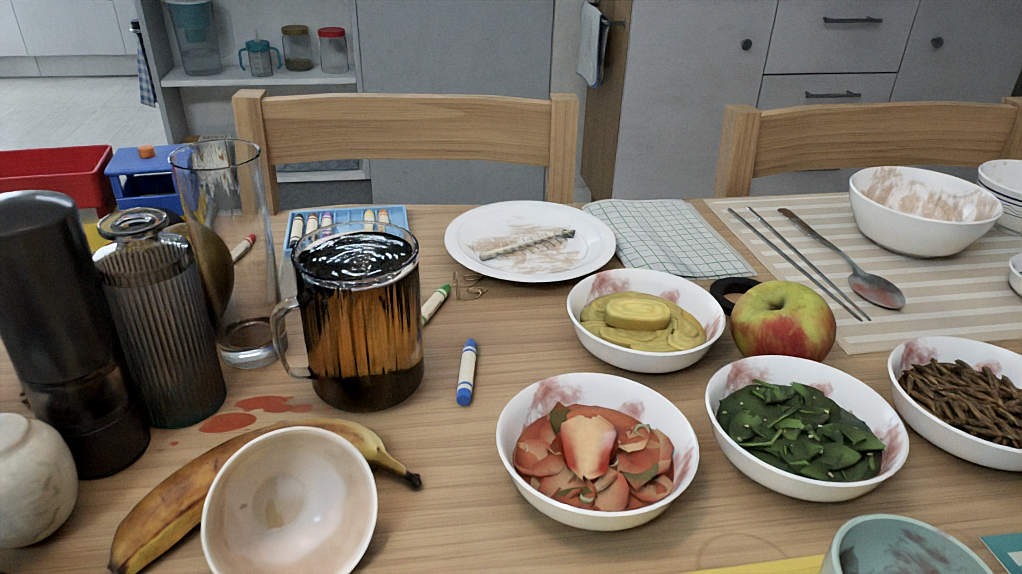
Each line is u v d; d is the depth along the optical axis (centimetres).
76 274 38.7
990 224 66.8
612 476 43.2
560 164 87.9
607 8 203.9
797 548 41.2
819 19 190.3
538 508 41.2
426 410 50.6
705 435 49.1
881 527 35.6
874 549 36.5
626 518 39.1
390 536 41.2
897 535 35.7
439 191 244.9
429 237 73.3
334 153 89.2
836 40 194.1
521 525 42.1
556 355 56.5
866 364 56.4
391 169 238.3
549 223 74.9
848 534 35.1
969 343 53.5
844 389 49.6
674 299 60.8
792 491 42.4
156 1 214.8
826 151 89.5
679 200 81.5
